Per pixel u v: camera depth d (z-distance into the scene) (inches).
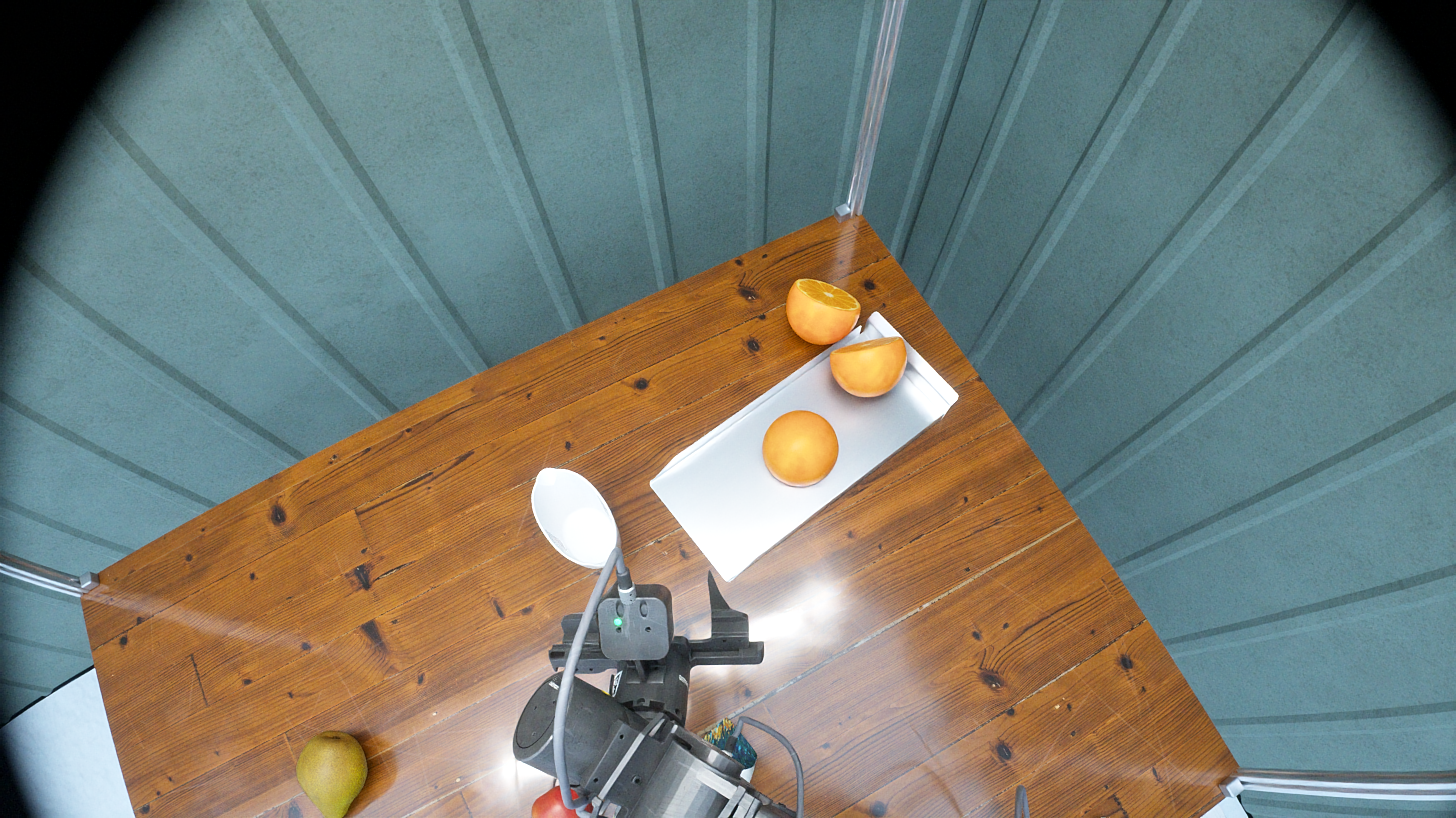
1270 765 57.90
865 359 33.46
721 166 51.62
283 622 32.54
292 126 32.42
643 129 44.44
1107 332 53.65
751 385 36.94
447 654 32.33
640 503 34.81
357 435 35.60
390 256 43.19
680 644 20.52
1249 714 58.01
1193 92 37.13
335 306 44.57
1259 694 55.73
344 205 38.33
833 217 40.39
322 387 50.55
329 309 44.50
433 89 34.98
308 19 28.24
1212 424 48.35
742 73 44.54
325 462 35.11
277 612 32.68
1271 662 52.83
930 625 33.27
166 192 31.07
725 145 49.85
